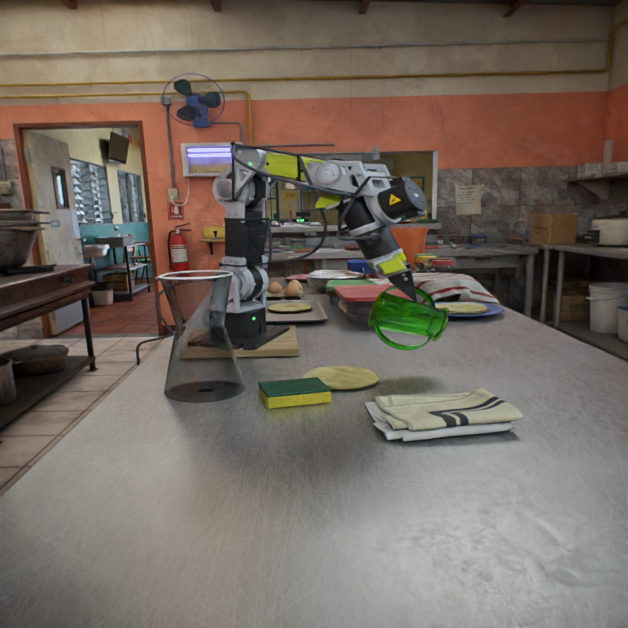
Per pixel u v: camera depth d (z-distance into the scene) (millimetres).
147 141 4295
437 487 492
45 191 4632
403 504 465
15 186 4383
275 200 9414
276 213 9293
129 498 485
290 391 706
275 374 851
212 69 4167
